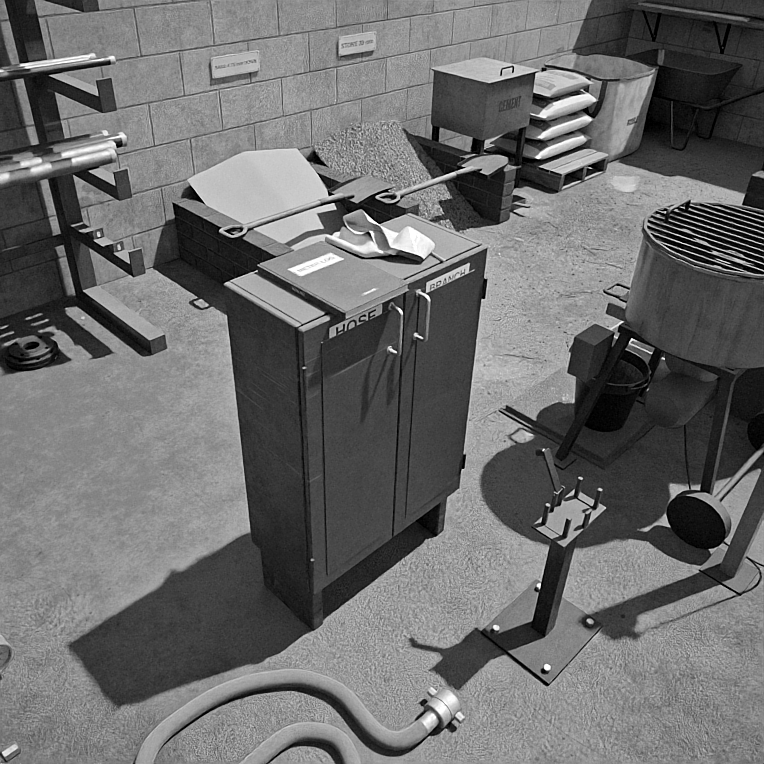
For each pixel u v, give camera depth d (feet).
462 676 6.767
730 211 8.118
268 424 5.911
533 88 15.688
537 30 18.080
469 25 16.306
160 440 9.347
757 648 7.098
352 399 5.759
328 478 5.989
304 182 13.828
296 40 13.294
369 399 5.922
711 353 7.429
